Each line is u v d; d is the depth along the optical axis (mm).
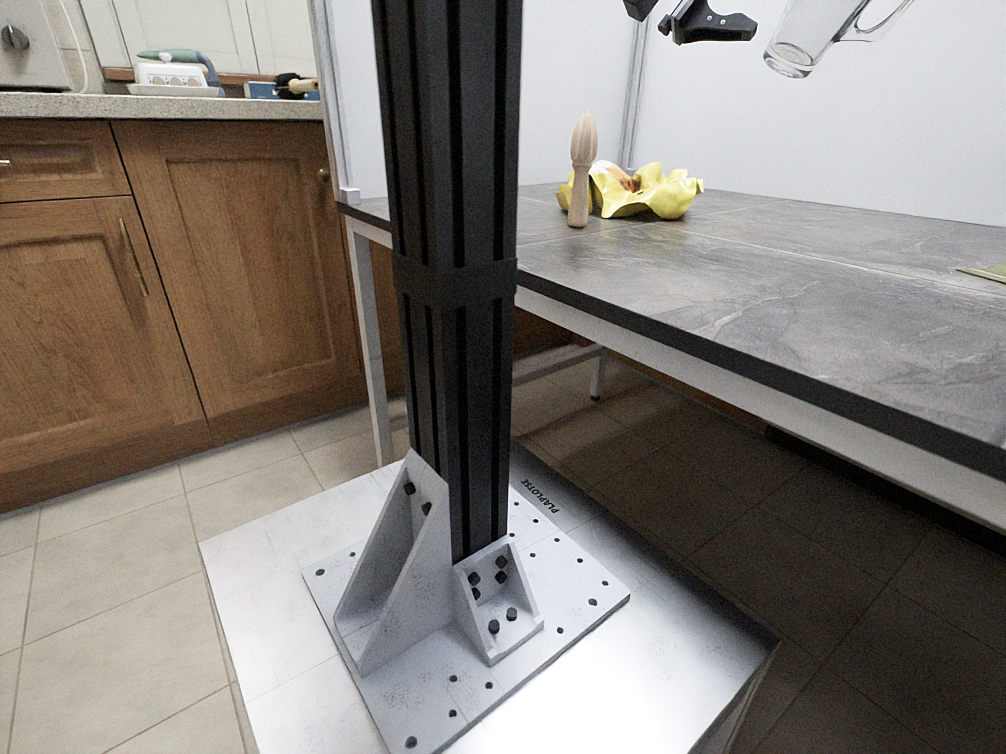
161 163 1051
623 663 423
